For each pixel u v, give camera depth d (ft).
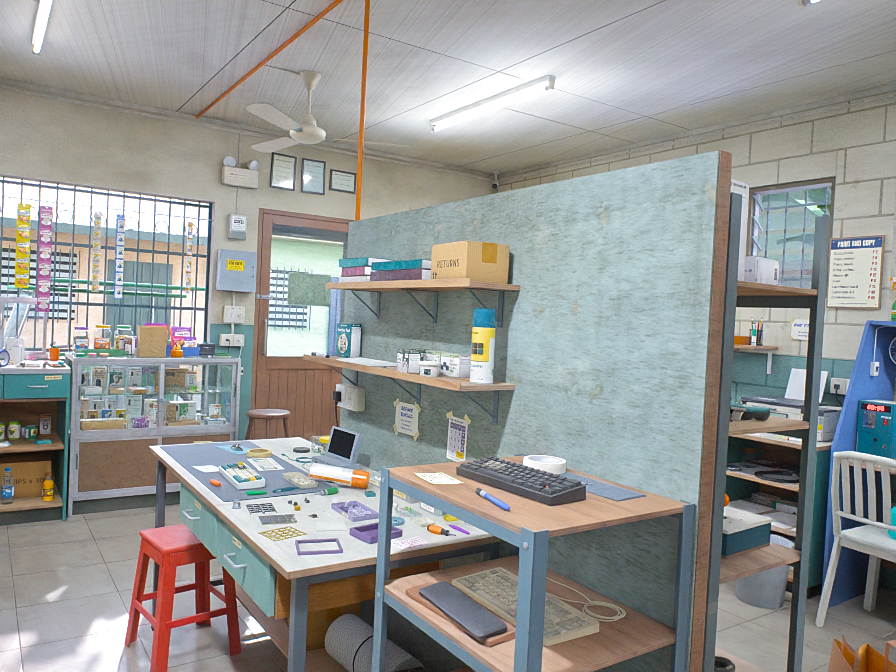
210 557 8.489
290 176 17.736
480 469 5.033
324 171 18.223
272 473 7.963
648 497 4.810
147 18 10.879
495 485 4.858
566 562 5.671
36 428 14.003
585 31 10.598
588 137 16.631
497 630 4.425
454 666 6.942
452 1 9.808
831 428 11.766
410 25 10.694
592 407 5.478
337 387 9.028
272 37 11.416
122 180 15.573
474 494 4.666
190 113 16.209
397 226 8.130
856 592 11.550
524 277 6.206
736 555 5.312
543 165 19.672
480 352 6.128
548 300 5.936
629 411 5.166
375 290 8.130
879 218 12.309
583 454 5.546
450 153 18.961
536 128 16.084
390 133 17.161
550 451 5.865
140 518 13.937
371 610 8.412
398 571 6.068
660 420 4.929
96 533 12.904
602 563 5.347
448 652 7.035
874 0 9.133
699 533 4.674
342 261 8.241
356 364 7.553
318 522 6.203
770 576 10.841
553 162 19.329
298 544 5.623
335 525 6.141
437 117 15.579
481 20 10.390
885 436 10.882
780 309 13.800
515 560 5.968
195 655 8.591
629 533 5.134
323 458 8.403
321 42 11.533
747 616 10.571
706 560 4.733
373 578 5.930
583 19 10.181
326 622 7.754
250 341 17.390
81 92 14.941
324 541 5.705
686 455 4.740
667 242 4.919
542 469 5.348
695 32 10.425
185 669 8.246
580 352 5.604
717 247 4.633
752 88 12.714
